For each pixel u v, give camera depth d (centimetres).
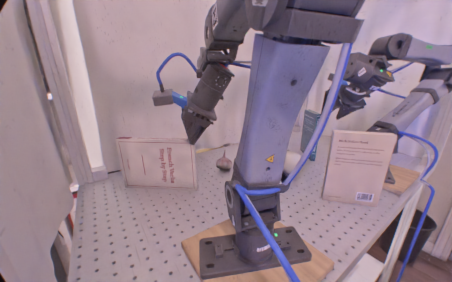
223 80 41.1
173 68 70.2
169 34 66.5
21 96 34.4
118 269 32.1
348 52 16.4
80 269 32.1
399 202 50.0
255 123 21.8
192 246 34.9
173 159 52.8
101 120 61.3
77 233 39.7
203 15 72.6
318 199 51.4
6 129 29.3
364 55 48.8
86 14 52.5
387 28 79.9
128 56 61.2
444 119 68.5
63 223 70.4
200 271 29.2
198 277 30.9
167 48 67.4
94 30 54.3
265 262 30.5
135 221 43.2
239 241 30.8
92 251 35.5
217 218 44.4
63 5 50.4
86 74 56.5
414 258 120.1
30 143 35.2
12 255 18.6
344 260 33.9
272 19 14.4
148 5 61.5
